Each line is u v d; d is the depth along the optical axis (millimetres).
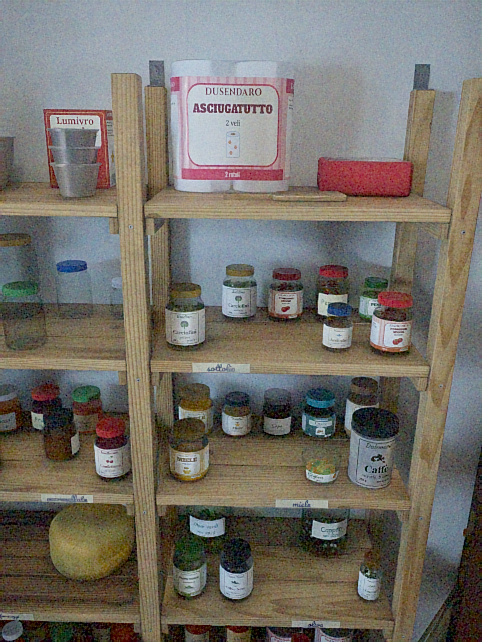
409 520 1071
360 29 1087
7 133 1162
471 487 1429
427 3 1071
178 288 995
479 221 1206
